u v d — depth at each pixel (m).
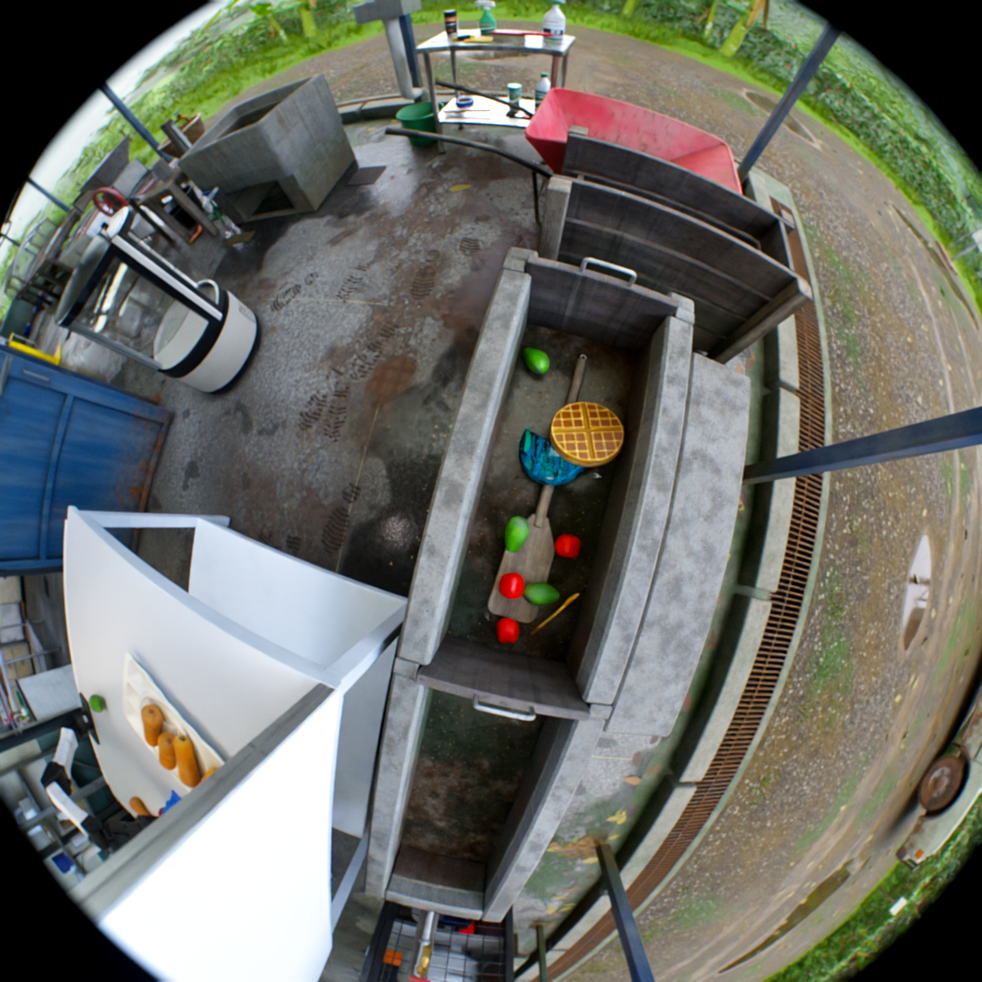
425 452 1.313
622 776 1.261
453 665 0.712
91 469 0.877
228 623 0.513
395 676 0.653
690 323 0.681
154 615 0.466
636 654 0.653
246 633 0.513
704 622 0.655
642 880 1.226
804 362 1.349
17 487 0.418
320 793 0.412
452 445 0.669
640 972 0.410
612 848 1.244
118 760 0.447
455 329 1.329
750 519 1.302
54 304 1.435
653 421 0.677
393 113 1.370
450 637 0.878
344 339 1.332
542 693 0.674
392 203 1.362
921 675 1.246
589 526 0.902
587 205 0.755
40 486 0.565
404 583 1.294
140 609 0.466
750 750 1.259
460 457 0.668
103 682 0.458
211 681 0.462
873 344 1.337
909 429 0.440
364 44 1.538
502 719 0.884
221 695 0.461
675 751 1.266
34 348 1.416
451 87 0.841
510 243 1.346
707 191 0.730
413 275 1.342
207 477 1.315
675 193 0.798
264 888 0.199
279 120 0.713
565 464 0.822
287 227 1.364
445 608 0.723
